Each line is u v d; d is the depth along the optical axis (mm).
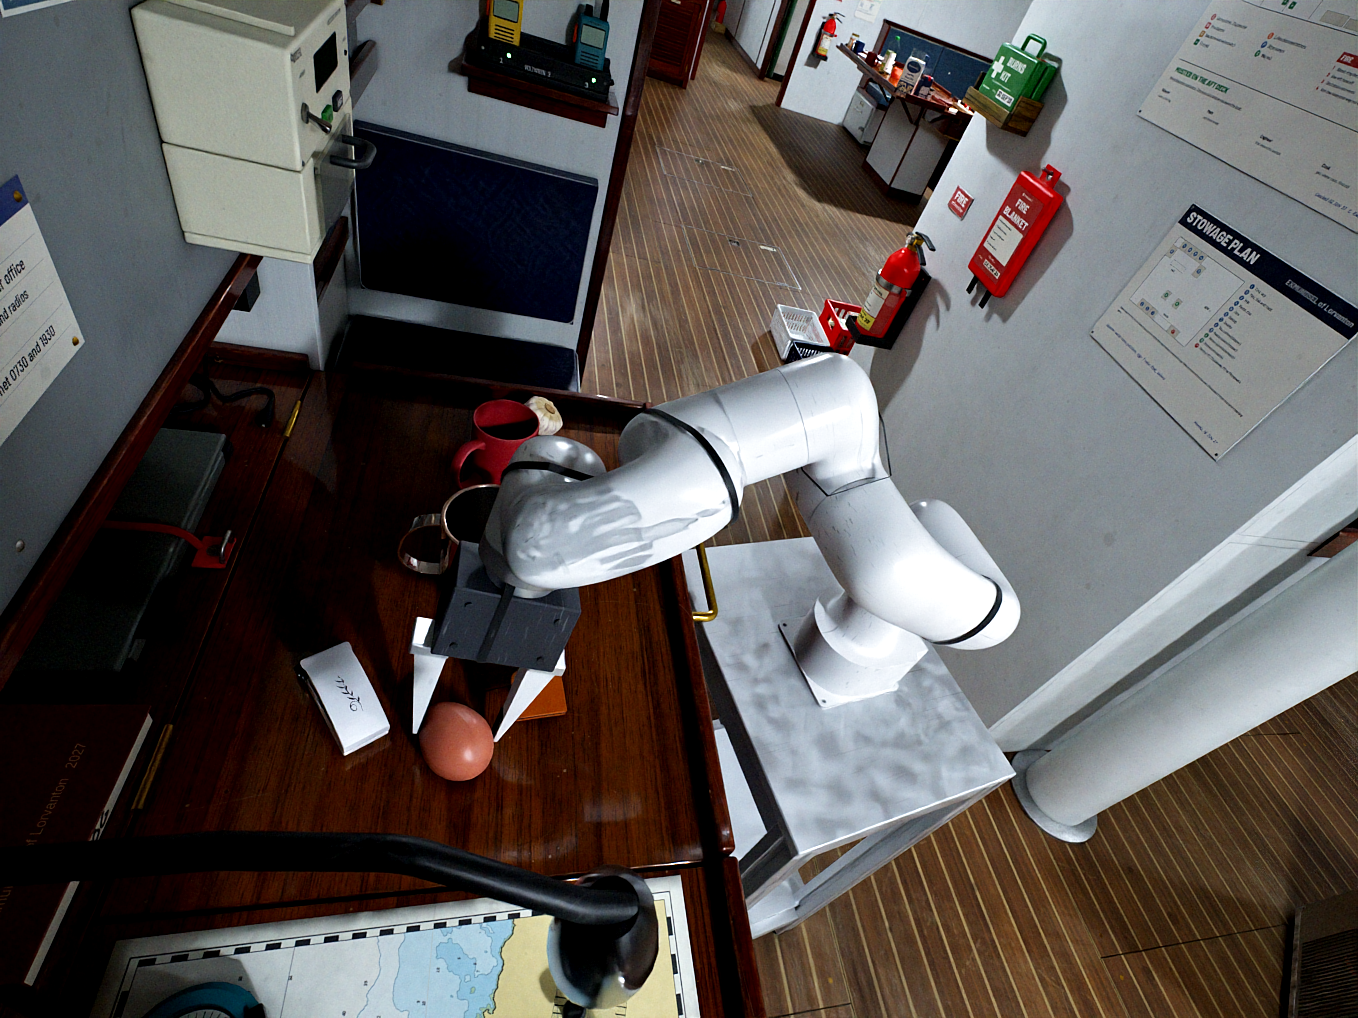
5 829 476
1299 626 1212
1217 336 1230
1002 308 1763
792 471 572
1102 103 1520
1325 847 1933
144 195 474
